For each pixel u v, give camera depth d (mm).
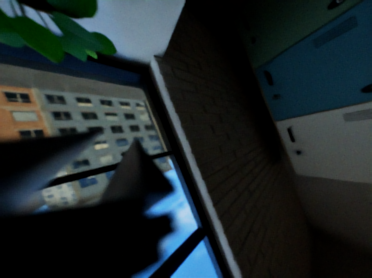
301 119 549
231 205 376
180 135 344
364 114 409
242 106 699
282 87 568
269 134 985
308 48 463
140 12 217
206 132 388
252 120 749
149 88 371
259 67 619
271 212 562
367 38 362
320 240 970
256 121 834
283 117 604
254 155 614
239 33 644
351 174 478
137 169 54
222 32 774
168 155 363
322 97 475
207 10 622
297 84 522
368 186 692
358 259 801
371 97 388
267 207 550
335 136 480
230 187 394
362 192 718
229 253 333
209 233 374
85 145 59
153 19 233
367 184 693
